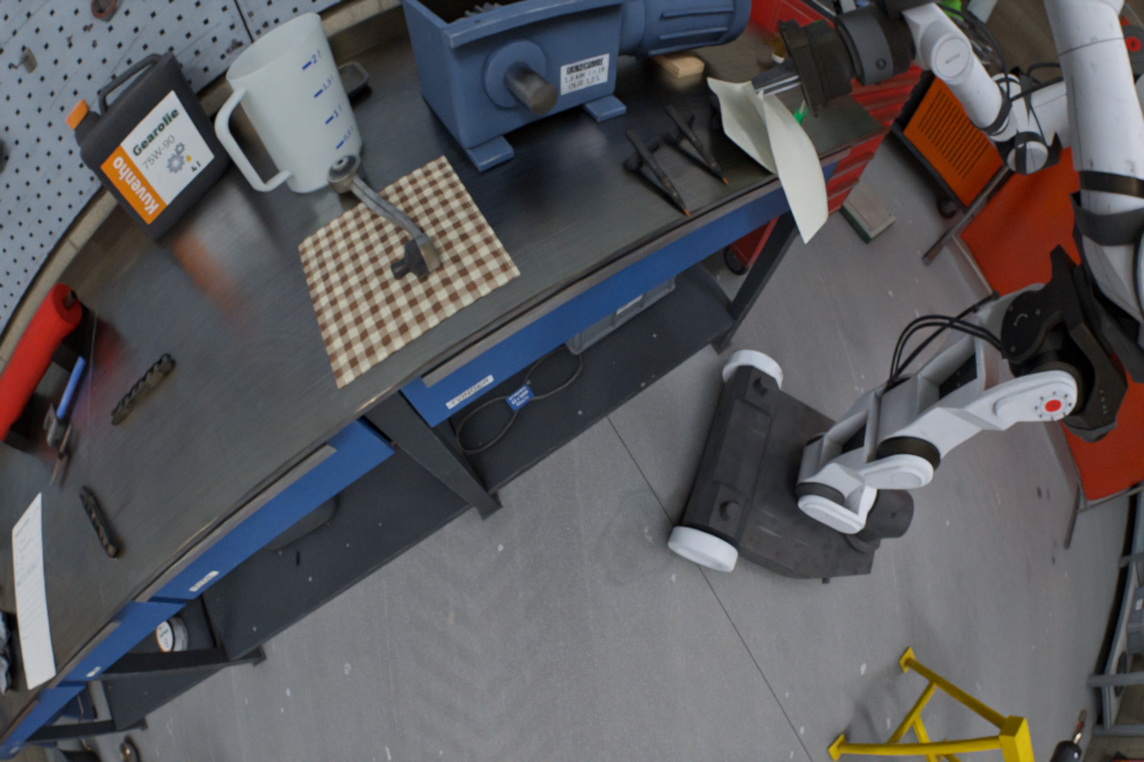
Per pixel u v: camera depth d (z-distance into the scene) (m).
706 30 0.476
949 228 1.730
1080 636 0.904
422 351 0.389
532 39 0.375
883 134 0.999
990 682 0.950
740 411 1.130
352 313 0.402
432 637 1.104
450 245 0.428
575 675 1.078
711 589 1.156
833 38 0.303
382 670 1.063
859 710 0.998
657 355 1.188
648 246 0.475
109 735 0.785
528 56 0.381
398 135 0.498
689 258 0.626
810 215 0.485
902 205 1.742
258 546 0.491
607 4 0.356
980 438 1.305
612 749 1.005
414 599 1.137
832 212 1.425
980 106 0.284
